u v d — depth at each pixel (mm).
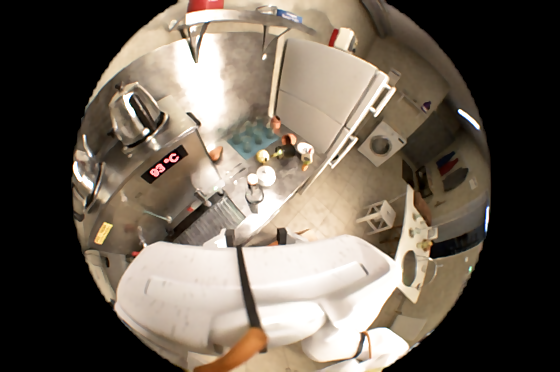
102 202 88
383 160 1942
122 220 147
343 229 1441
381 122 1561
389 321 757
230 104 582
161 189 231
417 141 2350
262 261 73
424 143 2182
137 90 101
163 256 54
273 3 183
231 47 320
